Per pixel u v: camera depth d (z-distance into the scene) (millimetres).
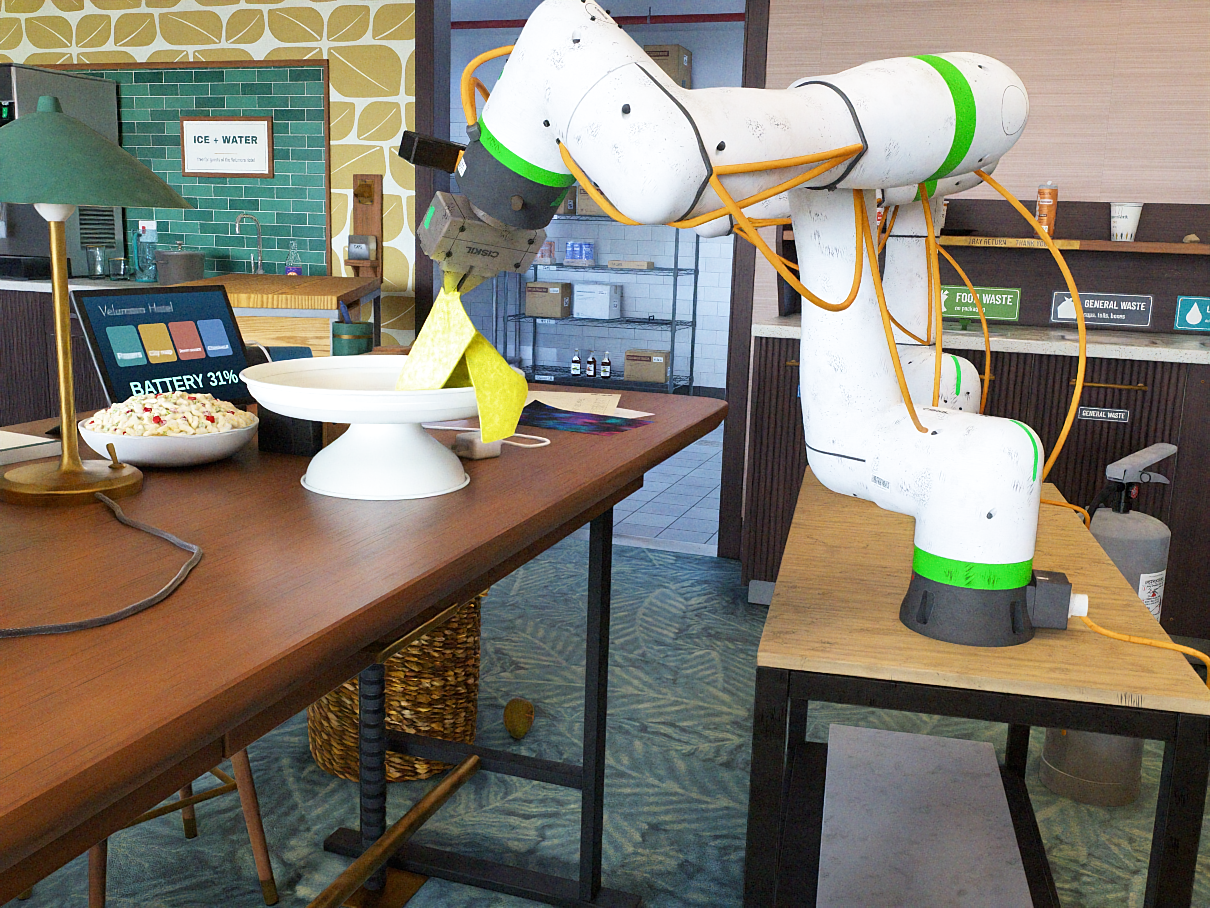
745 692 2985
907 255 2129
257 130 4545
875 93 1041
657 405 1852
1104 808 2434
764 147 946
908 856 1749
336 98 4435
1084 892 2117
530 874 2077
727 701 2924
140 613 813
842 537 1746
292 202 4565
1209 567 3160
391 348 1896
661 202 902
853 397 1387
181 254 4311
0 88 4260
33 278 4417
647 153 889
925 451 1318
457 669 2460
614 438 1549
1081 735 2438
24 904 1974
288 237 4599
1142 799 2479
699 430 1732
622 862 2166
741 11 6965
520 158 995
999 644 1296
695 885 2098
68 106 4485
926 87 1071
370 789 1998
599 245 8160
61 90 4445
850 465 1406
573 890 2031
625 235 8084
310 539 1014
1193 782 1181
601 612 1901
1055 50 3579
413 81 4316
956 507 1289
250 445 1421
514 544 1103
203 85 4610
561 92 938
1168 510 3172
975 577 1293
